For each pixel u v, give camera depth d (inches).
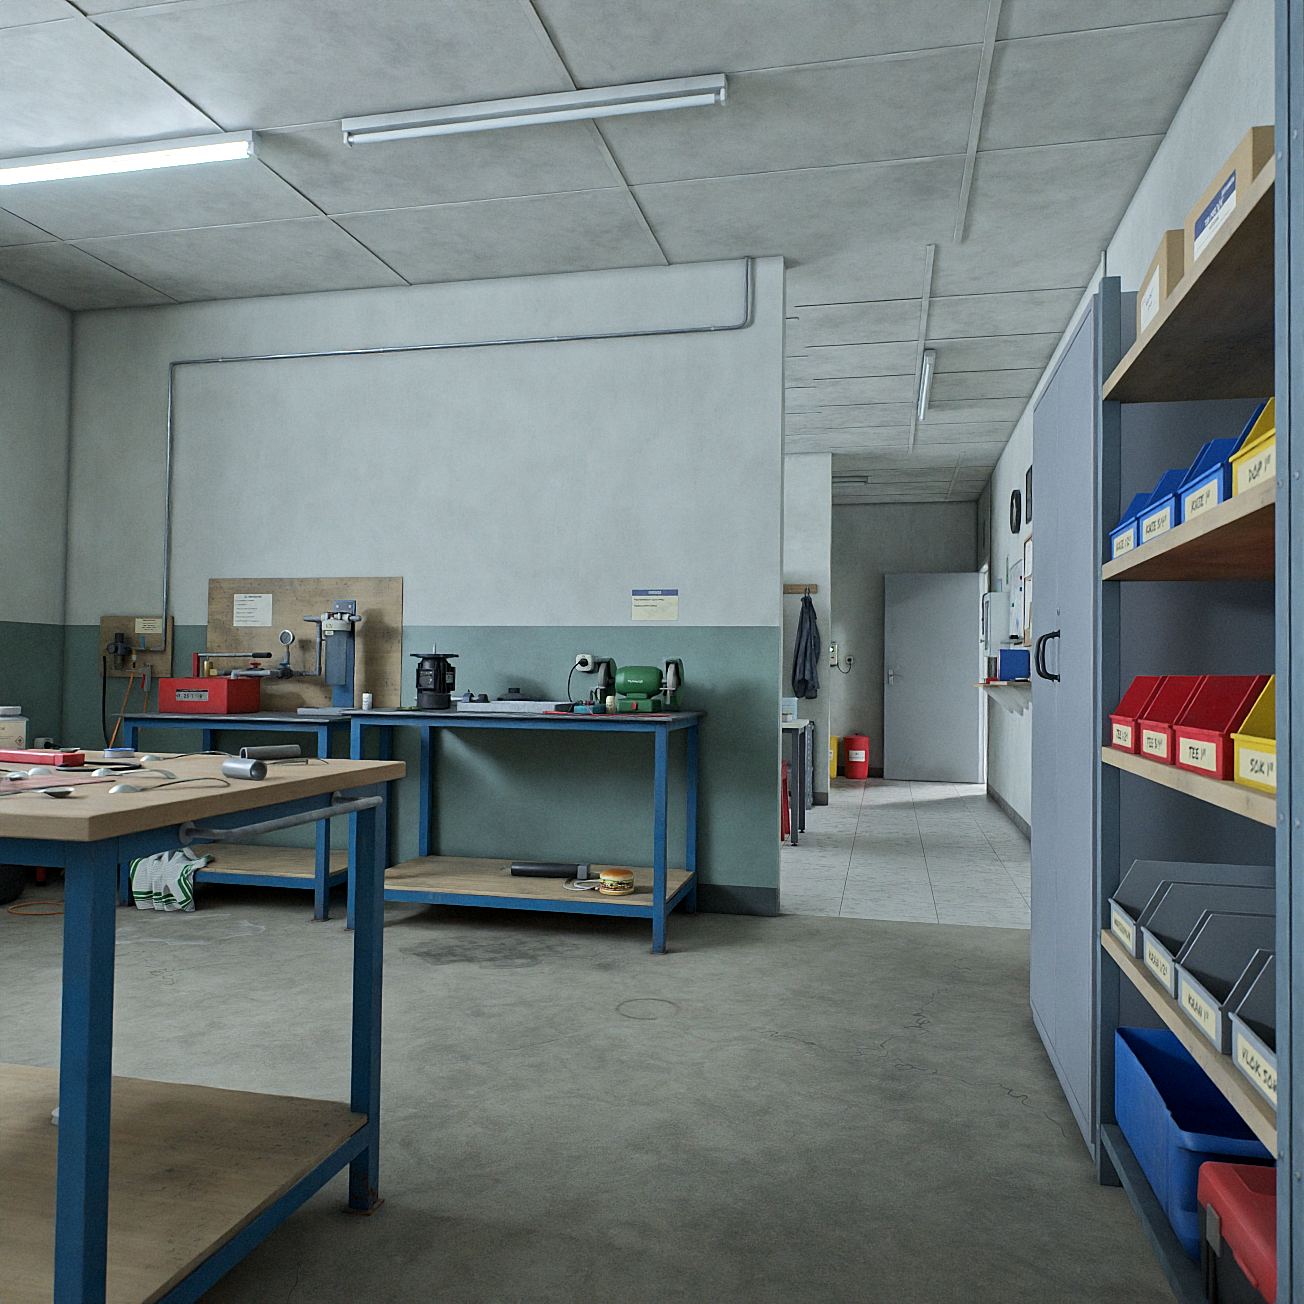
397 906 167.75
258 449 186.71
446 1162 80.25
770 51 111.90
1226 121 104.75
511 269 173.17
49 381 190.97
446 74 116.98
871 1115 89.89
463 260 169.66
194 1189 61.82
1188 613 80.92
